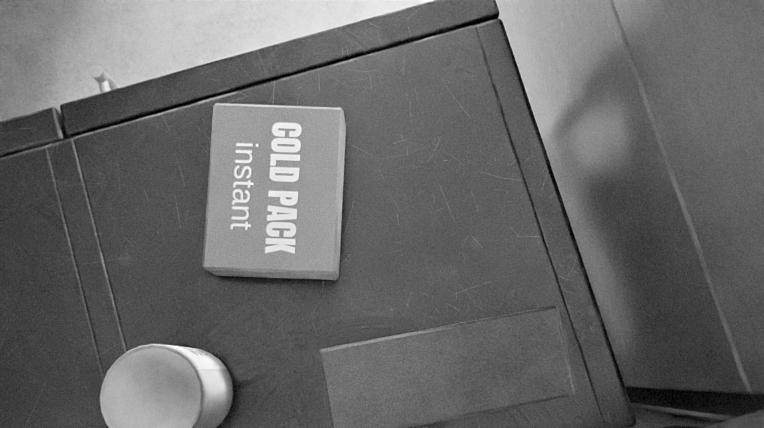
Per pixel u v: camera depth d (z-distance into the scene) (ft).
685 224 2.545
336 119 2.351
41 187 2.490
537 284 2.452
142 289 2.447
